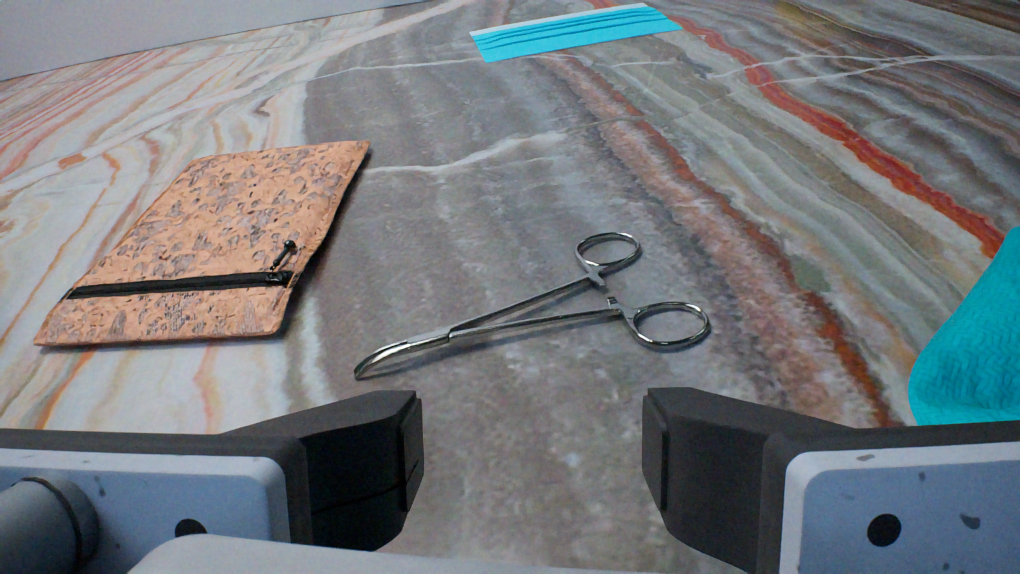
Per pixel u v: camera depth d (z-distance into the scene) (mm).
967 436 56
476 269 308
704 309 267
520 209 346
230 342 286
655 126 408
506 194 361
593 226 325
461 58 559
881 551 51
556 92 471
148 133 515
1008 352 200
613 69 495
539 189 361
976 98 393
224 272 313
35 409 265
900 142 358
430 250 326
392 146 430
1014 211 293
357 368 260
